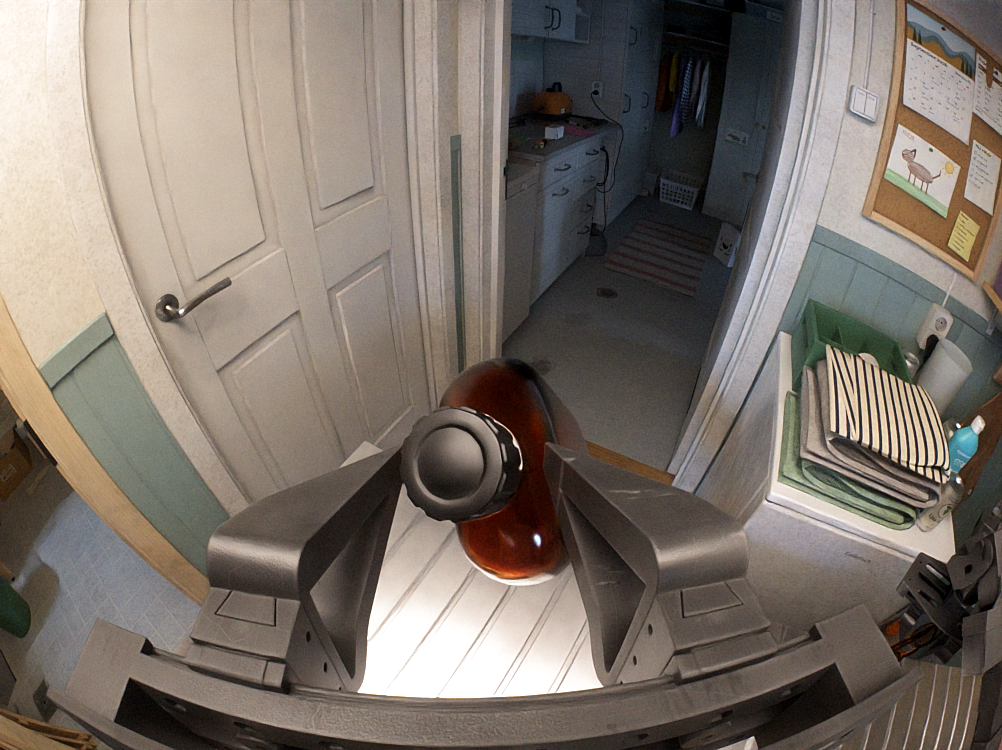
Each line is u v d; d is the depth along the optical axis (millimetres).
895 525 527
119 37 320
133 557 1251
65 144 303
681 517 78
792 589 707
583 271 2829
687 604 66
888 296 761
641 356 2204
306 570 69
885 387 576
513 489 126
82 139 326
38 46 168
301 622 64
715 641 58
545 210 2048
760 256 1021
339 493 94
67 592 1040
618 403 1957
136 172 491
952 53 299
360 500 99
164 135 509
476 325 1516
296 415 1090
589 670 499
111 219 436
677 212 3818
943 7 230
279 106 687
